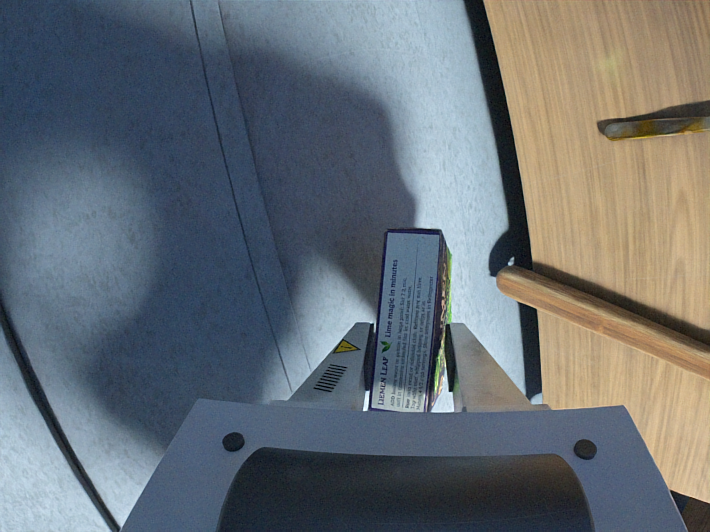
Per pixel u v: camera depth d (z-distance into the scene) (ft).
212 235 0.682
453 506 0.203
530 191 0.964
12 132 0.491
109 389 0.612
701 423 0.719
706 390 0.698
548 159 0.891
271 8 0.712
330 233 0.834
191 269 0.669
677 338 0.702
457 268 1.018
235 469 0.304
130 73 0.576
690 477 0.758
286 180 0.775
